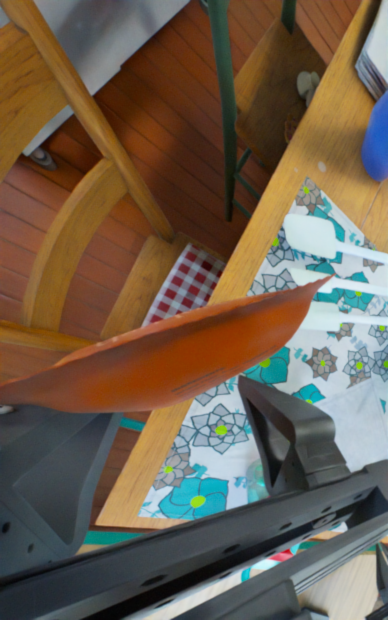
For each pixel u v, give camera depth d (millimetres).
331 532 456
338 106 344
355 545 55
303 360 373
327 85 332
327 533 451
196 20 772
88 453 73
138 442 281
